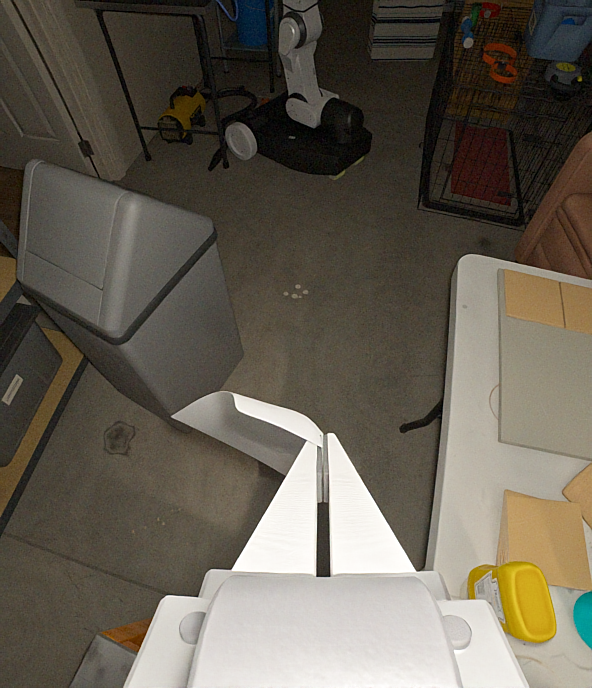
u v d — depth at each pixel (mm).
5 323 1138
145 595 1104
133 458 1314
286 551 105
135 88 1984
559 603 465
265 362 1490
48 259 805
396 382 1442
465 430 585
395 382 1442
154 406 1224
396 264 1718
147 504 1239
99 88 1734
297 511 123
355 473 146
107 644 563
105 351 956
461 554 499
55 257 795
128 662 552
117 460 1310
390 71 2658
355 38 2965
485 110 2254
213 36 2634
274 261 1734
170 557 1159
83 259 764
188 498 1249
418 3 2433
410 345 1517
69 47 1500
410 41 2628
